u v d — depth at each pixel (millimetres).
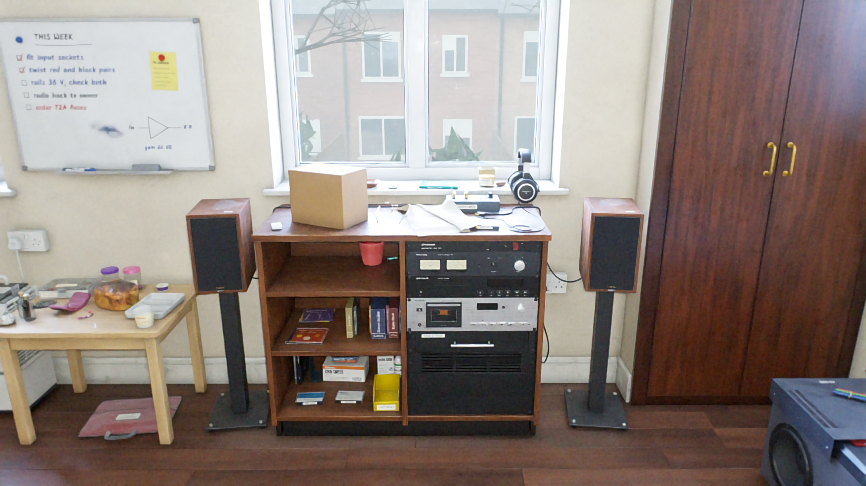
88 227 2719
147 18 2447
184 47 2484
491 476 2295
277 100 2724
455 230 2257
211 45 2493
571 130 2593
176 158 2617
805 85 2335
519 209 2558
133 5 2448
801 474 2093
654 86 2444
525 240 2226
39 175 2650
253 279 2791
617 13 2457
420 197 2679
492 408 2456
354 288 2330
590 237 2340
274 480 2276
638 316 2635
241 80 2533
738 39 2286
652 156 2468
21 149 2604
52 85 2528
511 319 2342
